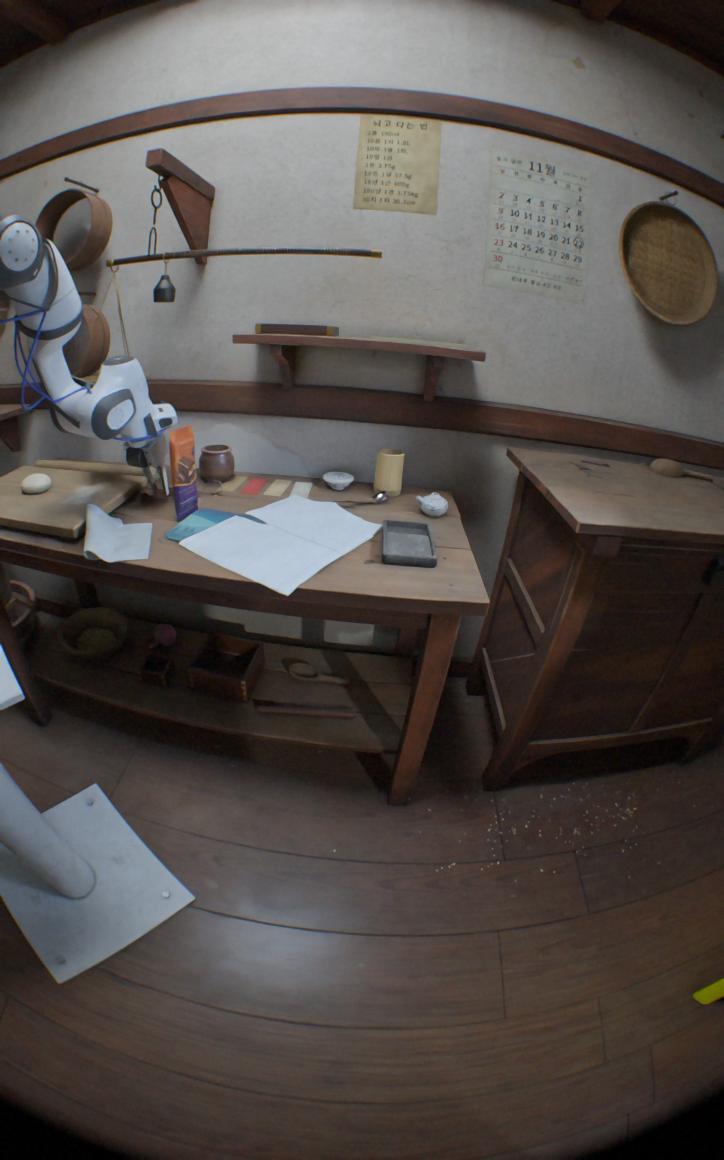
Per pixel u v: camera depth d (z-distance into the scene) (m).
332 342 0.932
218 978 0.479
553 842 0.844
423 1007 0.442
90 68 0.771
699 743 0.963
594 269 0.988
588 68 0.726
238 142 0.919
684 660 0.844
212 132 0.905
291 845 0.856
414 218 0.987
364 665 1.275
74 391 0.698
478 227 0.982
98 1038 0.222
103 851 0.711
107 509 0.859
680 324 0.936
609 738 0.936
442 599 0.700
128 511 0.915
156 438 0.894
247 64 0.810
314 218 1.002
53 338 0.559
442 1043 0.342
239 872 0.761
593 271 0.991
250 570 0.730
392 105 0.849
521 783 1.050
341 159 0.934
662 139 0.786
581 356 1.084
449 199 0.959
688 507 0.803
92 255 0.960
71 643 1.127
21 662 0.963
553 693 0.887
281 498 1.057
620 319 1.031
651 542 0.723
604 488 0.873
